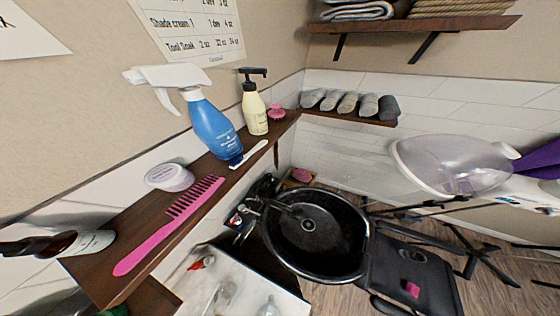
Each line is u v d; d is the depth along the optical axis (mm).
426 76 525
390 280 798
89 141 168
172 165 250
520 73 434
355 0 342
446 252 1198
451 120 617
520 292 1011
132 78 133
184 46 204
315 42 567
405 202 1381
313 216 814
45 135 140
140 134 209
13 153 130
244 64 324
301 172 1419
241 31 274
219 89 295
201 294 483
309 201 852
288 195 792
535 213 876
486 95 506
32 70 120
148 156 234
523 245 1164
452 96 545
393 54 508
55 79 131
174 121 244
